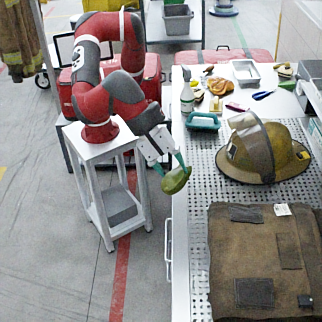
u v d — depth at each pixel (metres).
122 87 0.927
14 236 2.357
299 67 1.688
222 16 5.299
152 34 4.282
